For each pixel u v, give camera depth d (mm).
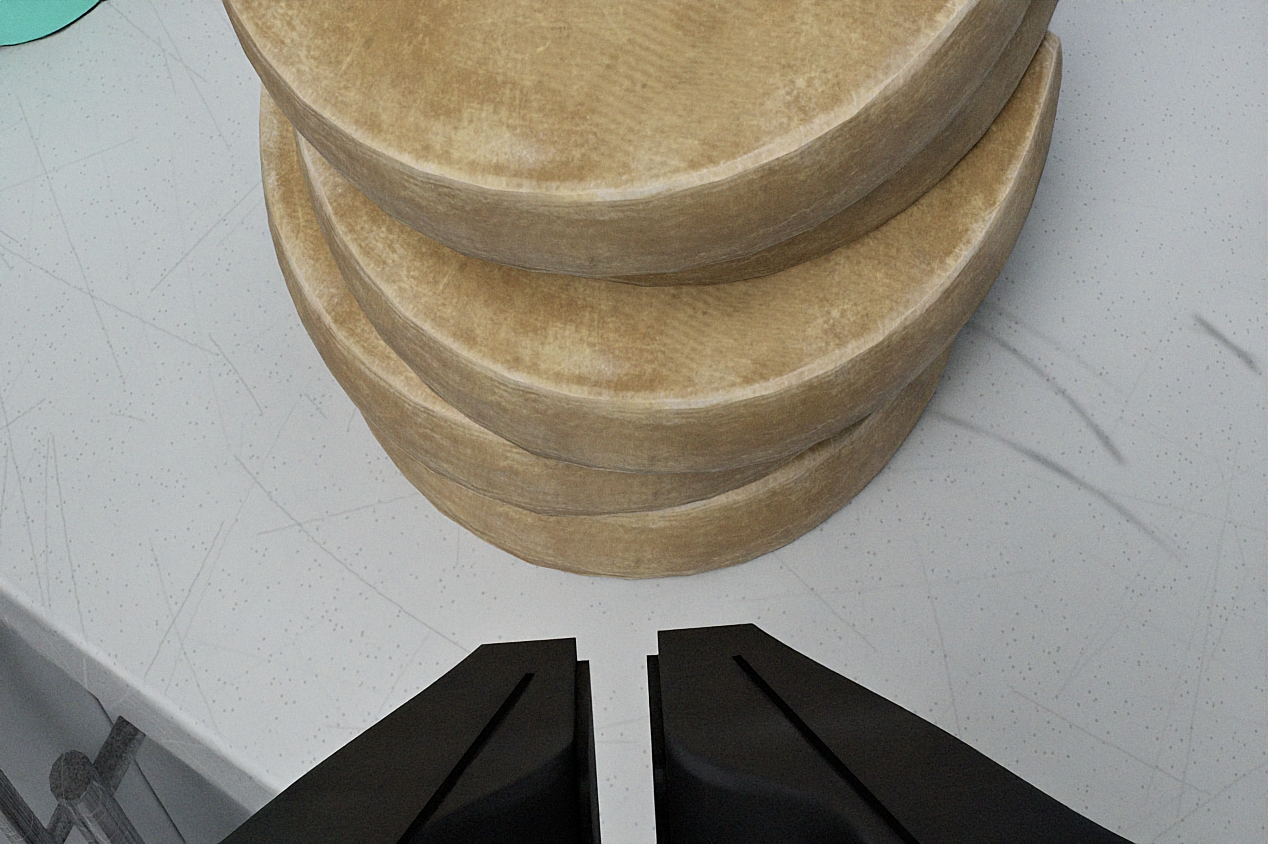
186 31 406
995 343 370
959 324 292
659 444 283
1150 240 381
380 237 289
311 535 351
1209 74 401
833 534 352
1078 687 338
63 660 358
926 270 278
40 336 371
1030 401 364
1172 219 384
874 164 238
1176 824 326
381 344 311
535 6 236
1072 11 408
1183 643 341
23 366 368
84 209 385
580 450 290
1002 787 118
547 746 130
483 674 144
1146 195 386
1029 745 333
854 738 128
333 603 345
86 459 358
